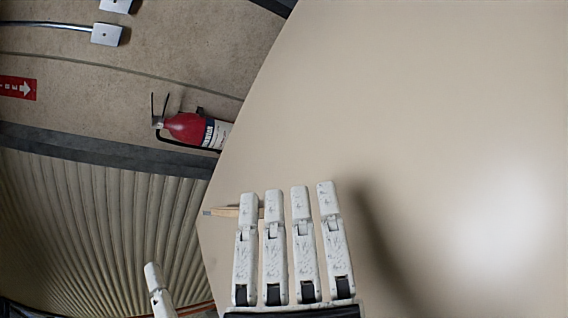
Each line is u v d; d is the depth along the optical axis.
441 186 0.166
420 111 0.190
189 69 0.773
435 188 0.170
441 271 0.149
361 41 0.257
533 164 0.099
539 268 0.076
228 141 0.549
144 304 1.740
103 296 1.376
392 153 0.211
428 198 0.174
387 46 0.225
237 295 0.118
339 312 0.093
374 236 0.212
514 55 0.109
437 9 0.171
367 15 0.251
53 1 0.298
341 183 0.258
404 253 0.182
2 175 0.414
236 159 0.495
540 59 0.086
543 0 0.061
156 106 0.800
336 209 0.150
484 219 0.129
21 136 0.428
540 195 0.091
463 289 0.128
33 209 0.627
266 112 0.419
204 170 0.993
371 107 0.237
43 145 0.516
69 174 0.689
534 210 0.093
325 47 0.312
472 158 0.146
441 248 0.155
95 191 0.817
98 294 1.334
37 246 0.738
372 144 0.231
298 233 0.145
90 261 1.058
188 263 1.512
